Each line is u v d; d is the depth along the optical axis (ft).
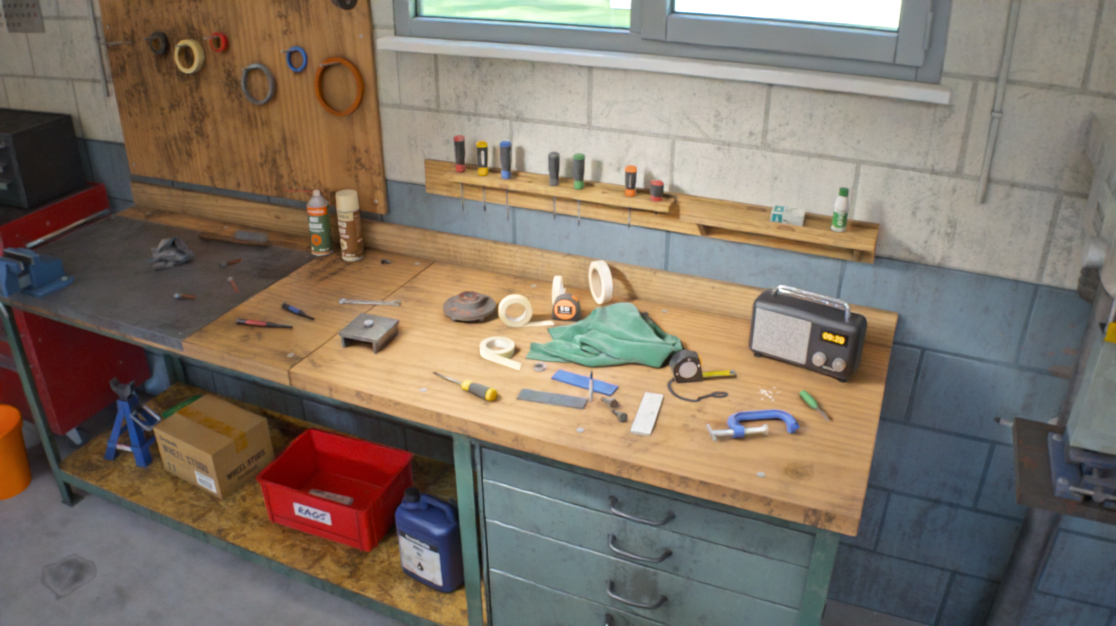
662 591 6.112
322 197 8.290
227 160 8.917
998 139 5.864
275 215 8.940
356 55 7.695
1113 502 4.950
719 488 5.304
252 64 8.156
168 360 10.664
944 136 6.018
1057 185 5.819
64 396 9.876
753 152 6.671
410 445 9.718
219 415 9.156
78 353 9.973
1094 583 6.975
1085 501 5.050
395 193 8.274
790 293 6.500
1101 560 6.862
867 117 6.193
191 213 9.476
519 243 7.938
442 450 9.537
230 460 8.769
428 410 6.052
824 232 6.297
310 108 8.168
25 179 9.064
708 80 6.571
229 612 8.067
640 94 6.847
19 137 8.886
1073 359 6.284
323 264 8.260
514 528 6.456
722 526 5.633
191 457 8.757
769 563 5.606
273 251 8.538
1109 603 6.992
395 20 7.456
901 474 7.331
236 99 8.506
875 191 6.401
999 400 6.676
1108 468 5.190
